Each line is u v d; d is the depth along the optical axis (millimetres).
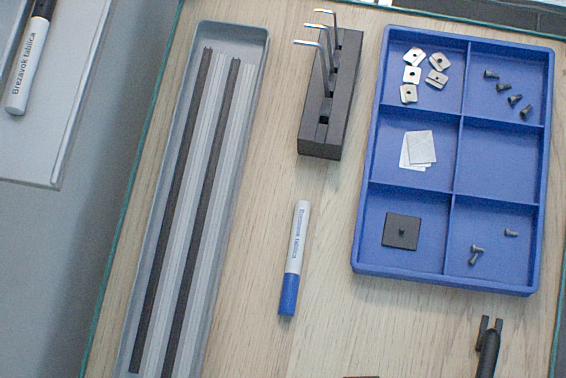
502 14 2259
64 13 891
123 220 1197
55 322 1182
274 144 1233
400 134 1231
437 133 1230
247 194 1210
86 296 1299
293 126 1241
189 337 1143
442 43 1265
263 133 1238
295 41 1109
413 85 1249
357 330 1149
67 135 836
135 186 1217
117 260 1183
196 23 1268
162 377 1123
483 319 1146
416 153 1217
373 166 1216
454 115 1216
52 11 880
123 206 1195
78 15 890
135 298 1159
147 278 1172
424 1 2274
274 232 1193
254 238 1190
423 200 1199
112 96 1261
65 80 866
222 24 1270
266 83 1263
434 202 1198
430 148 1219
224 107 1246
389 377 1128
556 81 1258
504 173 1210
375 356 1137
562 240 1182
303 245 1174
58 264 1158
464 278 1137
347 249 1184
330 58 1190
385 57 1240
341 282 1169
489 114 1238
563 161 1219
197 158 1222
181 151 1226
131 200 1210
